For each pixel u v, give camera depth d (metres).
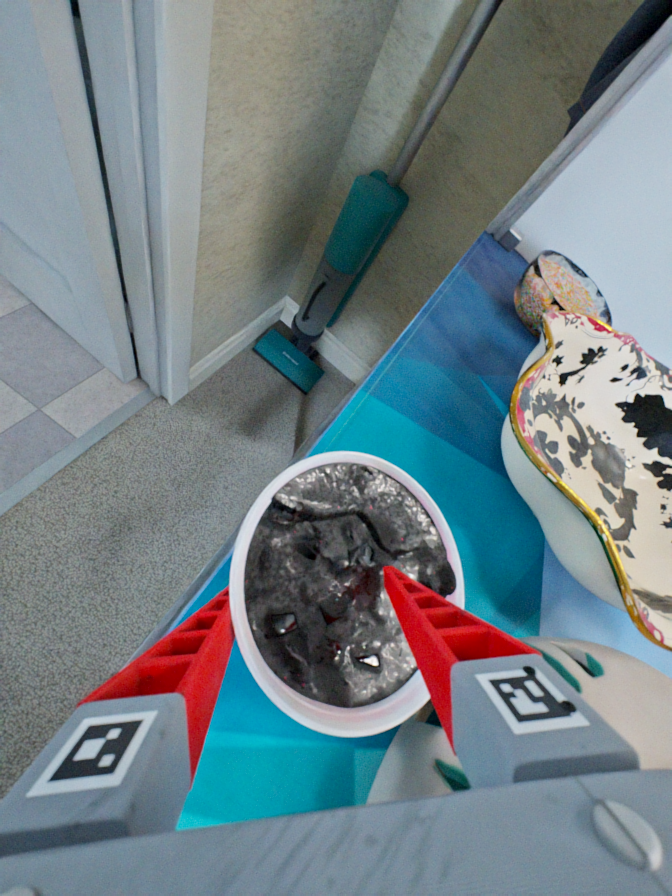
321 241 0.937
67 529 0.742
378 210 0.629
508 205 0.363
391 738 0.152
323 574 0.135
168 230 0.475
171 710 0.064
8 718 0.607
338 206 0.848
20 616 0.661
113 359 0.820
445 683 0.076
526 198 0.355
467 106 0.608
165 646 0.089
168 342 0.696
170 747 0.061
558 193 0.351
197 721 0.075
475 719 0.062
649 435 0.290
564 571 0.235
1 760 0.586
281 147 0.575
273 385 1.095
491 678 0.068
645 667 0.148
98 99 0.394
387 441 0.215
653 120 0.290
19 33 0.339
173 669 0.080
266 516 0.132
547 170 0.333
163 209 0.451
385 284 0.926
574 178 0.338
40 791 0.050
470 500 0.225
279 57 0.443
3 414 0.773
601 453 0.291
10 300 0.871
